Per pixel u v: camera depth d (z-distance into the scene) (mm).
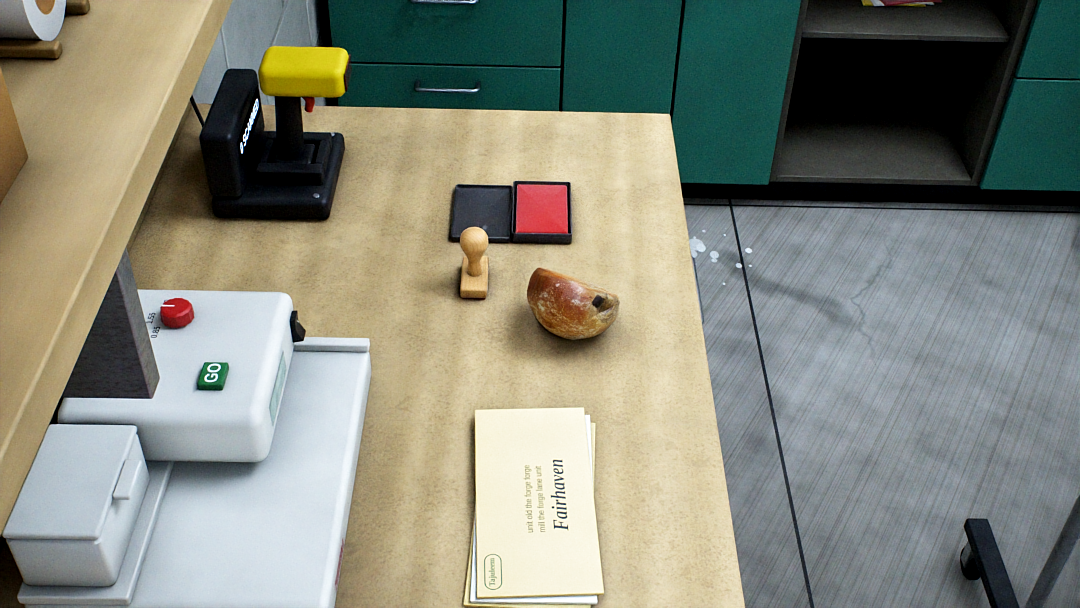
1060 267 2886
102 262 556
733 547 1087
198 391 1055
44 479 970
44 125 626
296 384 1172
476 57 2711
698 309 1339
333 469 1090
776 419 2466
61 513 944
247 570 1002
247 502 1058
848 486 2334
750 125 2835
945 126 3156
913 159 3030
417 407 1209
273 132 1495
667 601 1040
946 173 2986
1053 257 2915
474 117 1631
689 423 1204
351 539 1080
